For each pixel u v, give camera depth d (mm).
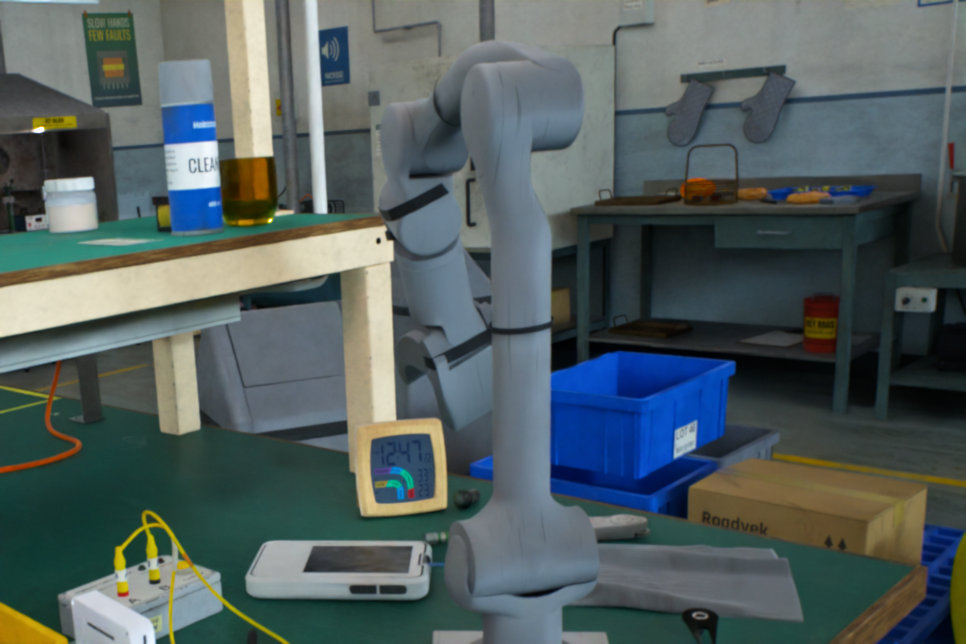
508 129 820
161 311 1545
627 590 1119
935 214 4717
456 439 4015
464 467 4054
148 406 5528
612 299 5865
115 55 7647
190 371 1881
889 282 4275
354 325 1545
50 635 995
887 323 4312
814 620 1058
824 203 4428
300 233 1409
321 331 2487
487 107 818
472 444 4049
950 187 4314
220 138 7704
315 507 1478
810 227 4435
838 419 4450
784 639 1025
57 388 6099
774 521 2480
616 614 1101
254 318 2474
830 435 4250
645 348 5694
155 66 7887
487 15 5617
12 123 6473
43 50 7273
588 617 1099
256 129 1630
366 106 6742
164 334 1554
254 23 1600
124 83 7728
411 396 3906
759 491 2547
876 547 2372
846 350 4450
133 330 1517
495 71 820
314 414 2391
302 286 1675
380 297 1534
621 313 5845
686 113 5312
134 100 7802
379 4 6510
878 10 4701
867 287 4969
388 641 1079
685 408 2937
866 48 4765
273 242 1386
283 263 1401
